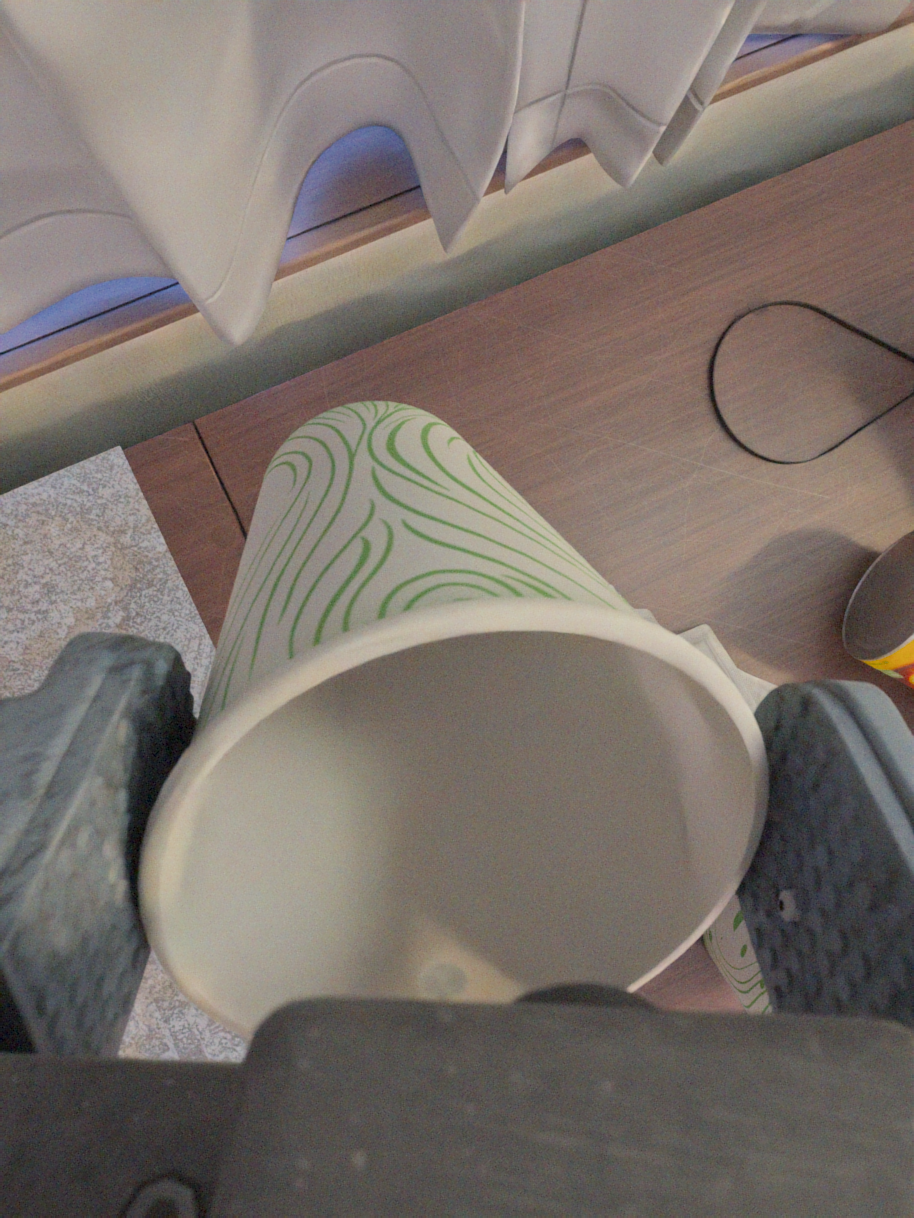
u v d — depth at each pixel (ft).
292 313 1.670
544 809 0.497
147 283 1.334
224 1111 0.170
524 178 1.429
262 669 0.306
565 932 0.443
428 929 0.459
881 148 1.517
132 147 0.766
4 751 0.269
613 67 1.104
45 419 1.641
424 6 1.011
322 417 0.583
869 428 1.513
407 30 1.075
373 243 1.521
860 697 0.336
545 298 1.451
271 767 0.487
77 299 1.322
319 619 0.312
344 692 0.592
